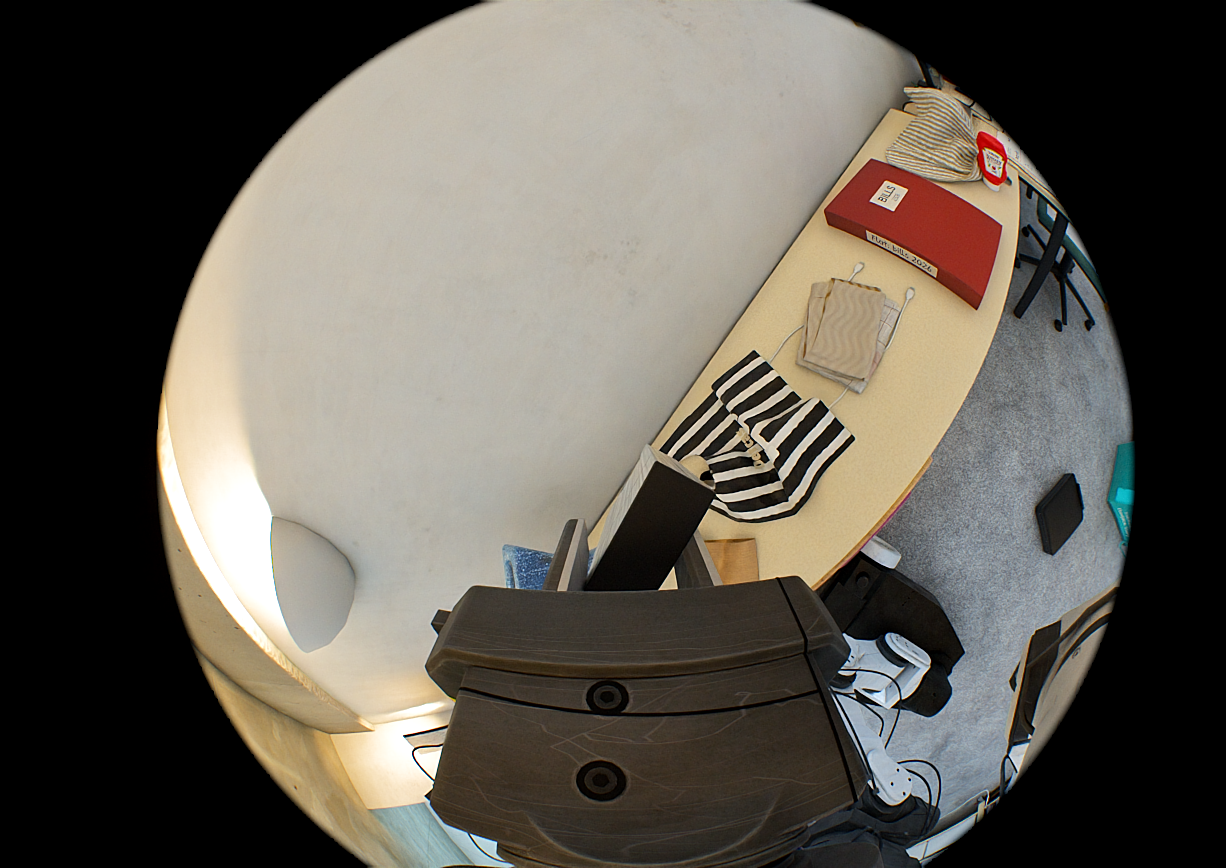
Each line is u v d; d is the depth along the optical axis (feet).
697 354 1.730
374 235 0.452
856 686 1.758
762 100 0.602
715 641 0.189
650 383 1.673
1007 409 1.711
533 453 1.502
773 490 1.497
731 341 1.698
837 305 1.242
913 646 1.795
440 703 3.819
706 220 1.087
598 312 1.173
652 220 0.974
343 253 0.412
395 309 0.665
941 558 2.280
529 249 0.820
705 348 1.733
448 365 0.929
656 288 1.243
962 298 0.790
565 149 0.595
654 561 0.368
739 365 1.622
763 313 1.567
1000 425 1.803
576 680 0.166
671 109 0.586
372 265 0.513
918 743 1.668
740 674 0.169
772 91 0.551
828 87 0.487
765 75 0.457
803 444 1.335
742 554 1.519
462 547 1.613
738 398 1.568
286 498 0.642
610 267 1.048
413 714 3.571
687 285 1.322
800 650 0.177
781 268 1.481
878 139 0.800
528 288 0.925
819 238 1.305
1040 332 1.078
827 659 0.190
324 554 0.841
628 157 0.713
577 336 1.198
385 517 1.113
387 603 1.444
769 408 1.492
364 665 1.645
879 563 2.556
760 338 1.582
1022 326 1.327
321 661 1.184
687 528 0.364
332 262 0.400
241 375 0.284
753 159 0.896
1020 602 1.284
